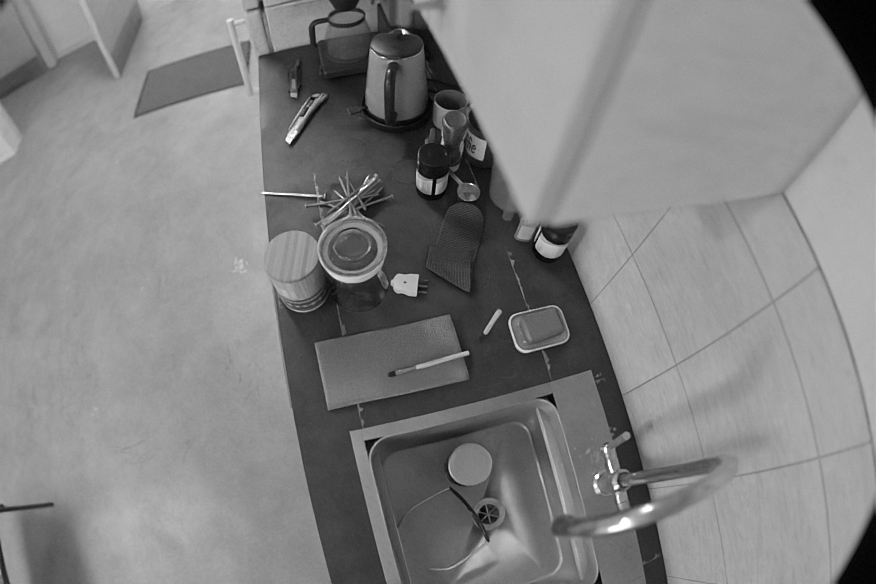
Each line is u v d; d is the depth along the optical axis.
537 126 0.265
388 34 0.918
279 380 1.765
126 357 1.781
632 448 0.794
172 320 1.852
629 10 0.155
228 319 1.858
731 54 0.177
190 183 2.139
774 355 0.418
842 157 0.259
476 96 0.356
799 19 0.141
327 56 1.143
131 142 2.281
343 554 0.722
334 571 0.709
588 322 0.893
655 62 0.185
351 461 0.788
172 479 1.592
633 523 0.355
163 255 1.976
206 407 1.713
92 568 1.398
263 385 1.755
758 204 0.403
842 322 0.304
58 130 2.389
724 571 0.507
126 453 1.619
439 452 0.959
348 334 0.878
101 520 1.493
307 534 1.539
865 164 0.230
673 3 0.147
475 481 0.848
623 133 0.239
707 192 0.328
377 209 0.987
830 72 0.180
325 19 1.034
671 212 0.582
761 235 0.410
